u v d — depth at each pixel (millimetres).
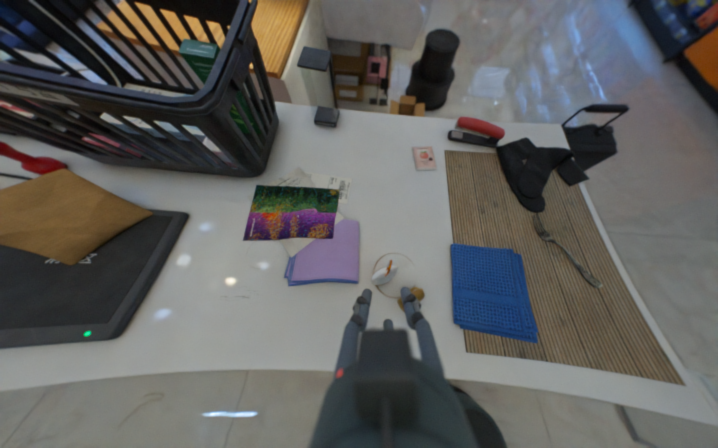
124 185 470
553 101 2054
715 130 1931
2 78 275
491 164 558
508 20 2553
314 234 431
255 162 460
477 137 584
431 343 166
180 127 337
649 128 1937
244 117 394
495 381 366
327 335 376
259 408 1030
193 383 1058
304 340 371
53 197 375
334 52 2182
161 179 481
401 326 389
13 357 356
